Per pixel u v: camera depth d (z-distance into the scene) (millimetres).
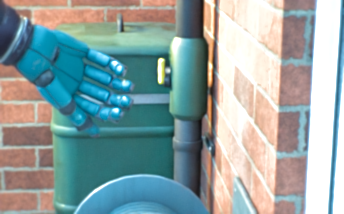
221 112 1801
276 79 1245
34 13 2434
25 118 2513
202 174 2142
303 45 1213
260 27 1362
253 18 1421
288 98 1231
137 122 2076
